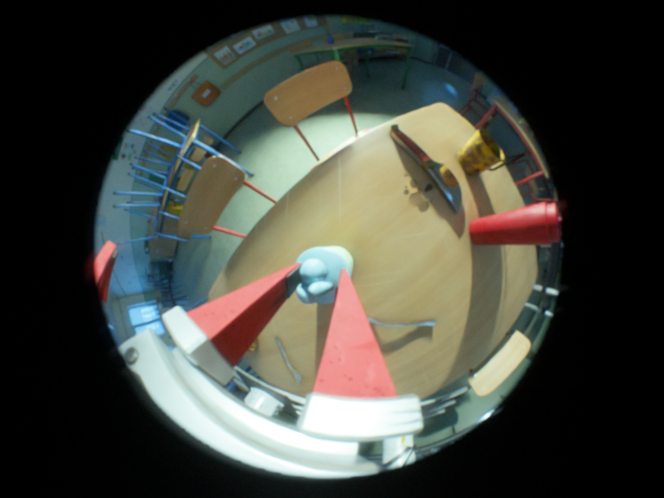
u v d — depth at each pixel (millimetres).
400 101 660
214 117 803
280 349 238
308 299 99
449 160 151
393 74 587
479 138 61
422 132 161
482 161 84
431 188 168
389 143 183
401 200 184
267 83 778
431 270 172
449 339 151
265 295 63
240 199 1089
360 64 684
